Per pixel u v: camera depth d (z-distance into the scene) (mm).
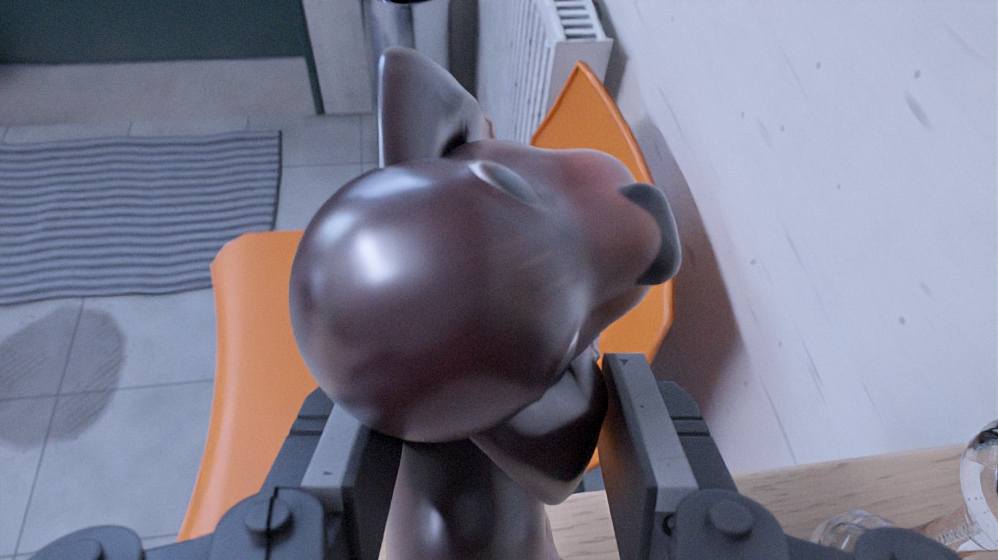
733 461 624
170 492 1171
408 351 72
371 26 1346
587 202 84
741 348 591
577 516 213
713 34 596
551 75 809
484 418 78
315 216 81
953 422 361
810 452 498
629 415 95
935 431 374
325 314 75
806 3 459
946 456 235
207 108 1764
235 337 857
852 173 426
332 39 1603
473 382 73
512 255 71
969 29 331
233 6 1756
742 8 543
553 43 800
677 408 103
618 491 99
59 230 1483
